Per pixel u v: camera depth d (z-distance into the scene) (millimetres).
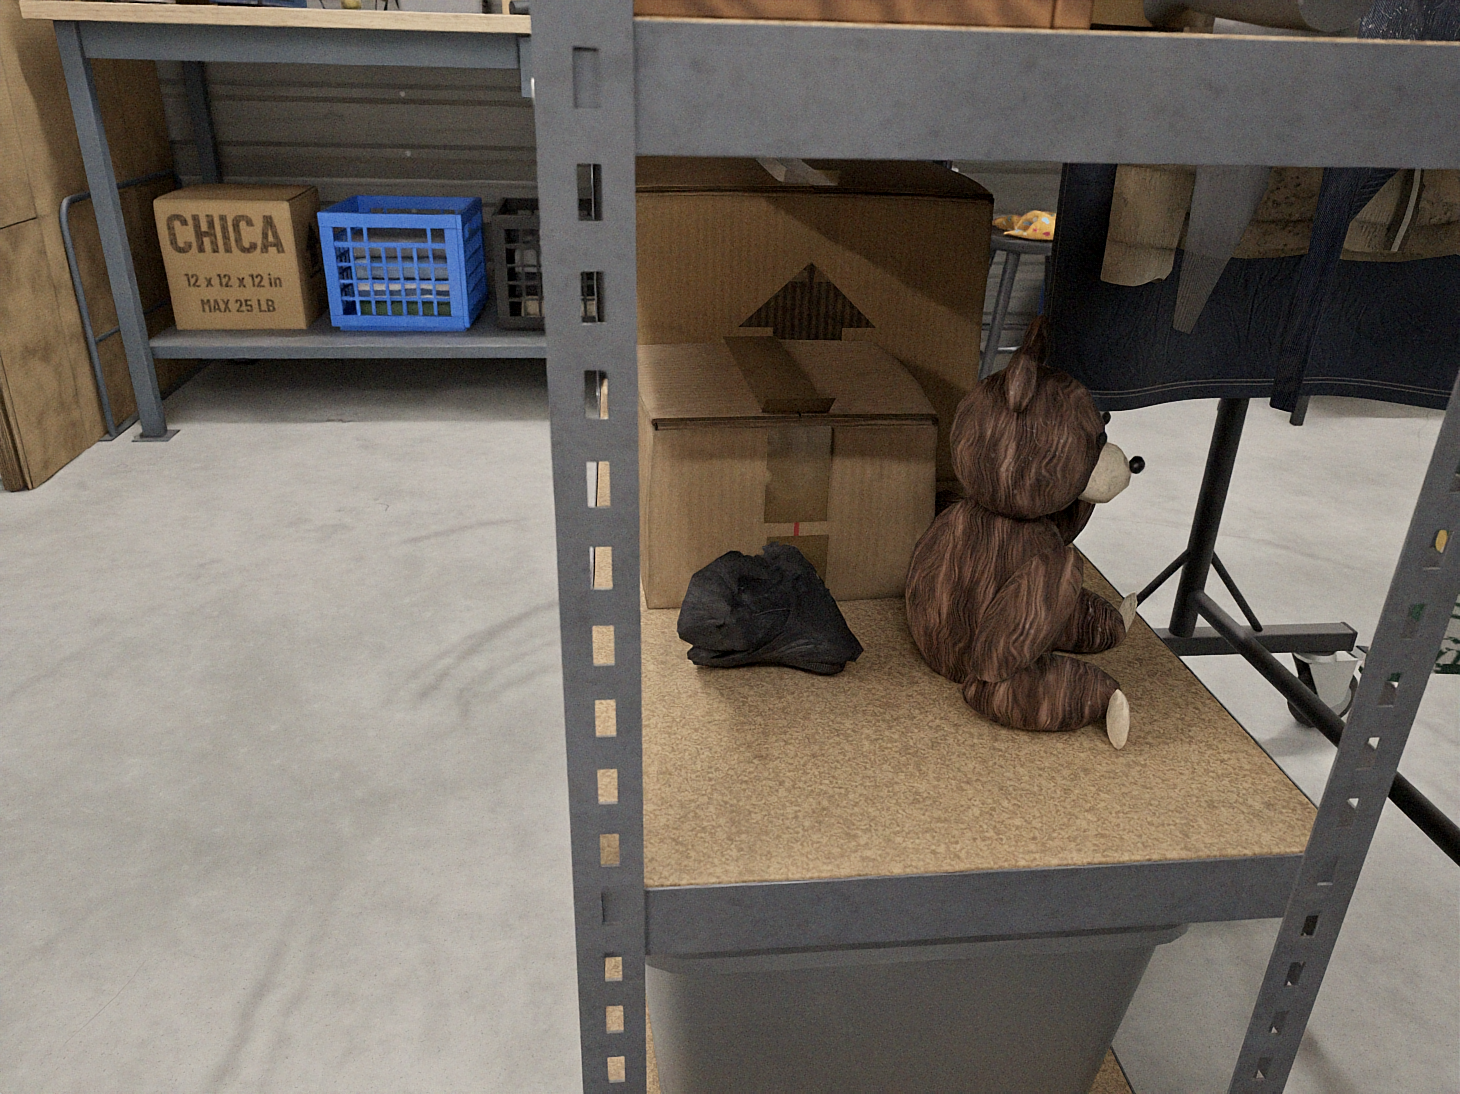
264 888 1171
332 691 1527
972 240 947
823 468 758
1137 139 401
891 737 653
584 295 2616
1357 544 2088
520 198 2801
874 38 377
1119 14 570
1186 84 394
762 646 679
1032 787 612
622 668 473
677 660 729
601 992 555
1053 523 689
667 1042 688
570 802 501
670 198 908
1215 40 389
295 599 1774
